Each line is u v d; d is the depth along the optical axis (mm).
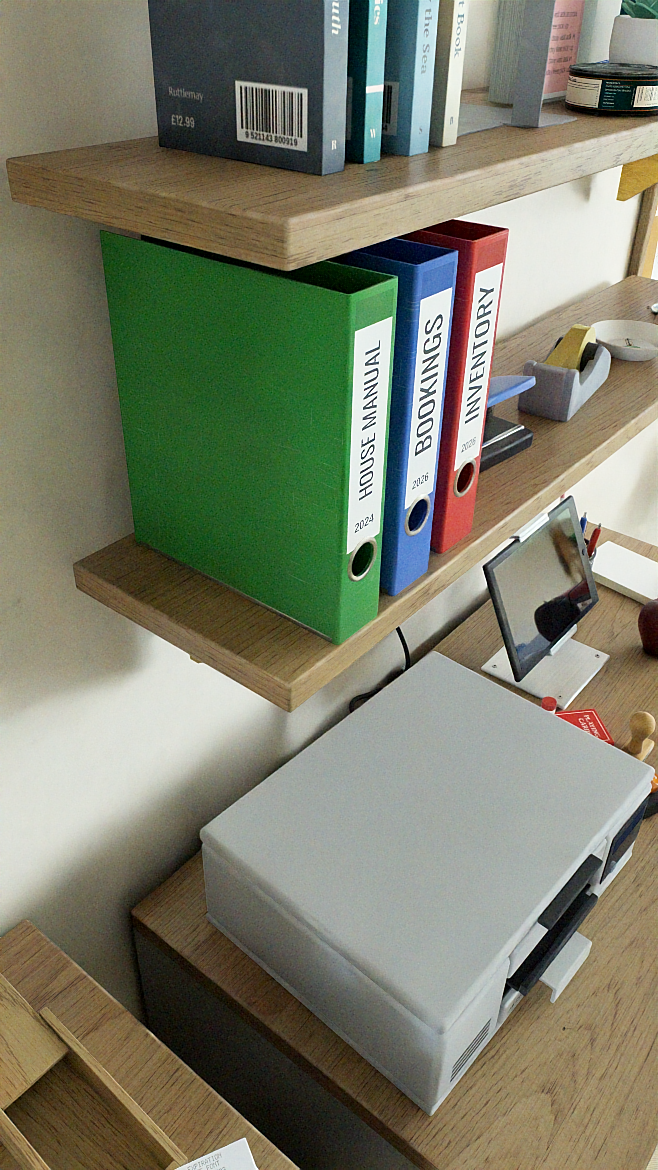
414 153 592
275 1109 967
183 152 588
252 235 460
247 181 515
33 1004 778
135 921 985
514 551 1216
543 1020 889
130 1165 671
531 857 870
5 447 669
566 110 791
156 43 566
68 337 677
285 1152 1004
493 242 629
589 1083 839
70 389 696
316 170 531
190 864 1034
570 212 1249
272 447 601
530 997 908
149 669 897
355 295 511
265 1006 895
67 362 685
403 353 593
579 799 931
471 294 632
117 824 950
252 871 852
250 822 899
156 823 1006
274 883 840
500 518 801
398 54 564
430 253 602
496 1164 781
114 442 751
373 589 658
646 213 1429
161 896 998
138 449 698
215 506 667
